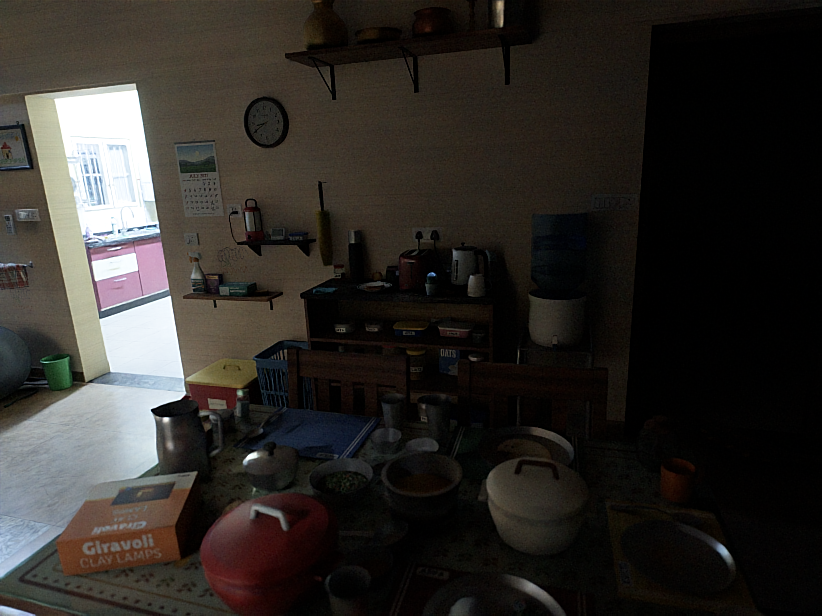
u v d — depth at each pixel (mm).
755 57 5592
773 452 2714
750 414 3131
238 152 3201
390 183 2972
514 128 2705
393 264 3093
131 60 3239
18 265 3902
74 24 3291
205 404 3249
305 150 3070
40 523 2417
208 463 1364
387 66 2811
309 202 3148
